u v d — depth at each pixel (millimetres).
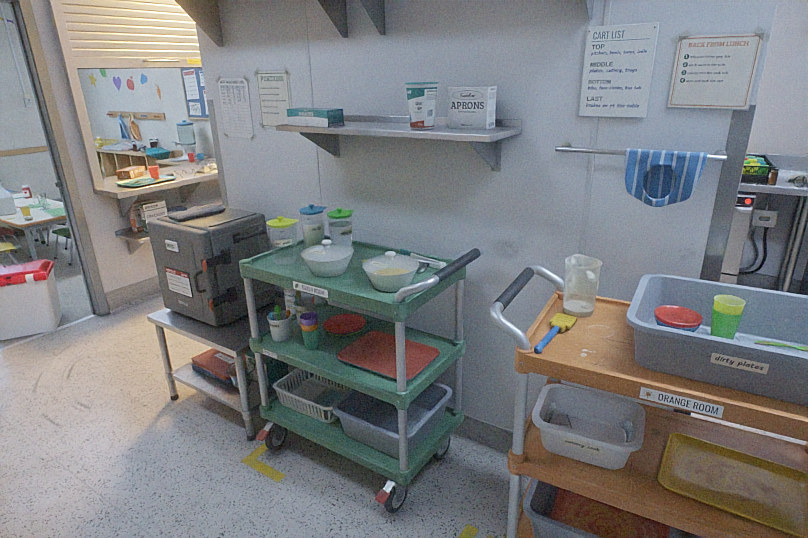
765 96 3446
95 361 3152
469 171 1942
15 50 6400
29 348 3327
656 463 1471
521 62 1710
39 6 3105
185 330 2417
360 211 2306
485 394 2233
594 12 1545
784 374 1134
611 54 1550
